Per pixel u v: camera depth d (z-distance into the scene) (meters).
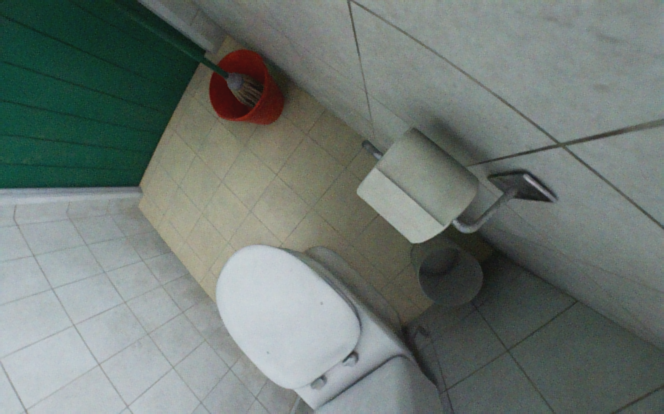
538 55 0.096
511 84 0.124
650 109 0.078
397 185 0.226
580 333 0.389
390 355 0.574
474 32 0.112
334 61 0.331
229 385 0.989
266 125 1.077
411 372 0.503
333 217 1.012
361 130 0.784
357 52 0.245
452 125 0.231
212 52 1.113
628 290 0.218
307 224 1.056
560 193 0.177
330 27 0.236
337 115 0.906
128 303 0.972
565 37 0.081
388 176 0.228
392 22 0.156
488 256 0.823
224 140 1.165
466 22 0.111
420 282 0.760
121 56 0.863
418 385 0.479
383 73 0.246
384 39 0.183
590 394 0.315
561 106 0.109
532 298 0.535
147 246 1.277
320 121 0.990
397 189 0.225
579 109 0.103
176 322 1.058
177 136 1.274
